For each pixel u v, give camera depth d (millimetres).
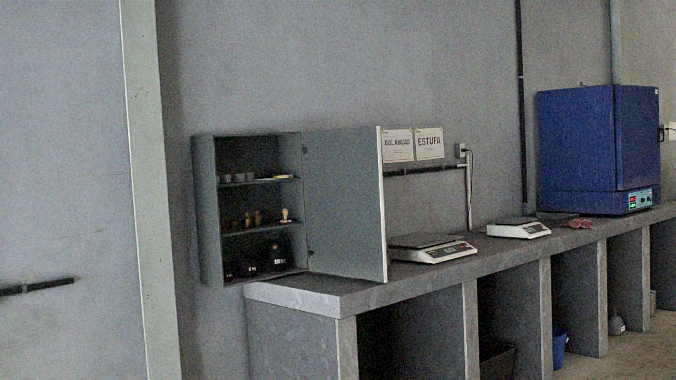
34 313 2826
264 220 3640
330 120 3962
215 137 3263
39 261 2837
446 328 3795
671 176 7557
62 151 2895
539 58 5543
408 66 4425
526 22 5398
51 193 2866
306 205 3541
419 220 4534
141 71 3000
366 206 3219
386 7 4270
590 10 6146
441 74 4663
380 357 4203
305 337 3210
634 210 5168
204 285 3399
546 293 4279
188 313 3339
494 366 4139
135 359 3148
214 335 3446
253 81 3579
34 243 2821
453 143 4771
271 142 3661
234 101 3499
